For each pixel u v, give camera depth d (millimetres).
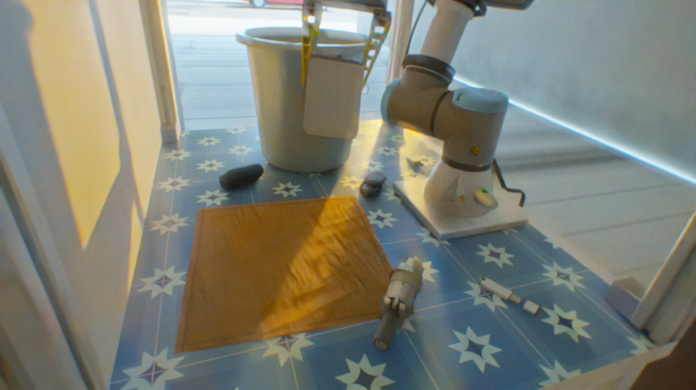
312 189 751
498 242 631
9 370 190
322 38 881
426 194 702
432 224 638
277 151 784
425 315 481
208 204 679
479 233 647
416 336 452
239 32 724
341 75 438
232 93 3866
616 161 2887
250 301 483
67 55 586
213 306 472
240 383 386
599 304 518
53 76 528
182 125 2205
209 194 709
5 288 162
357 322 464
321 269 544
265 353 418
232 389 380
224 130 1001
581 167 2743
